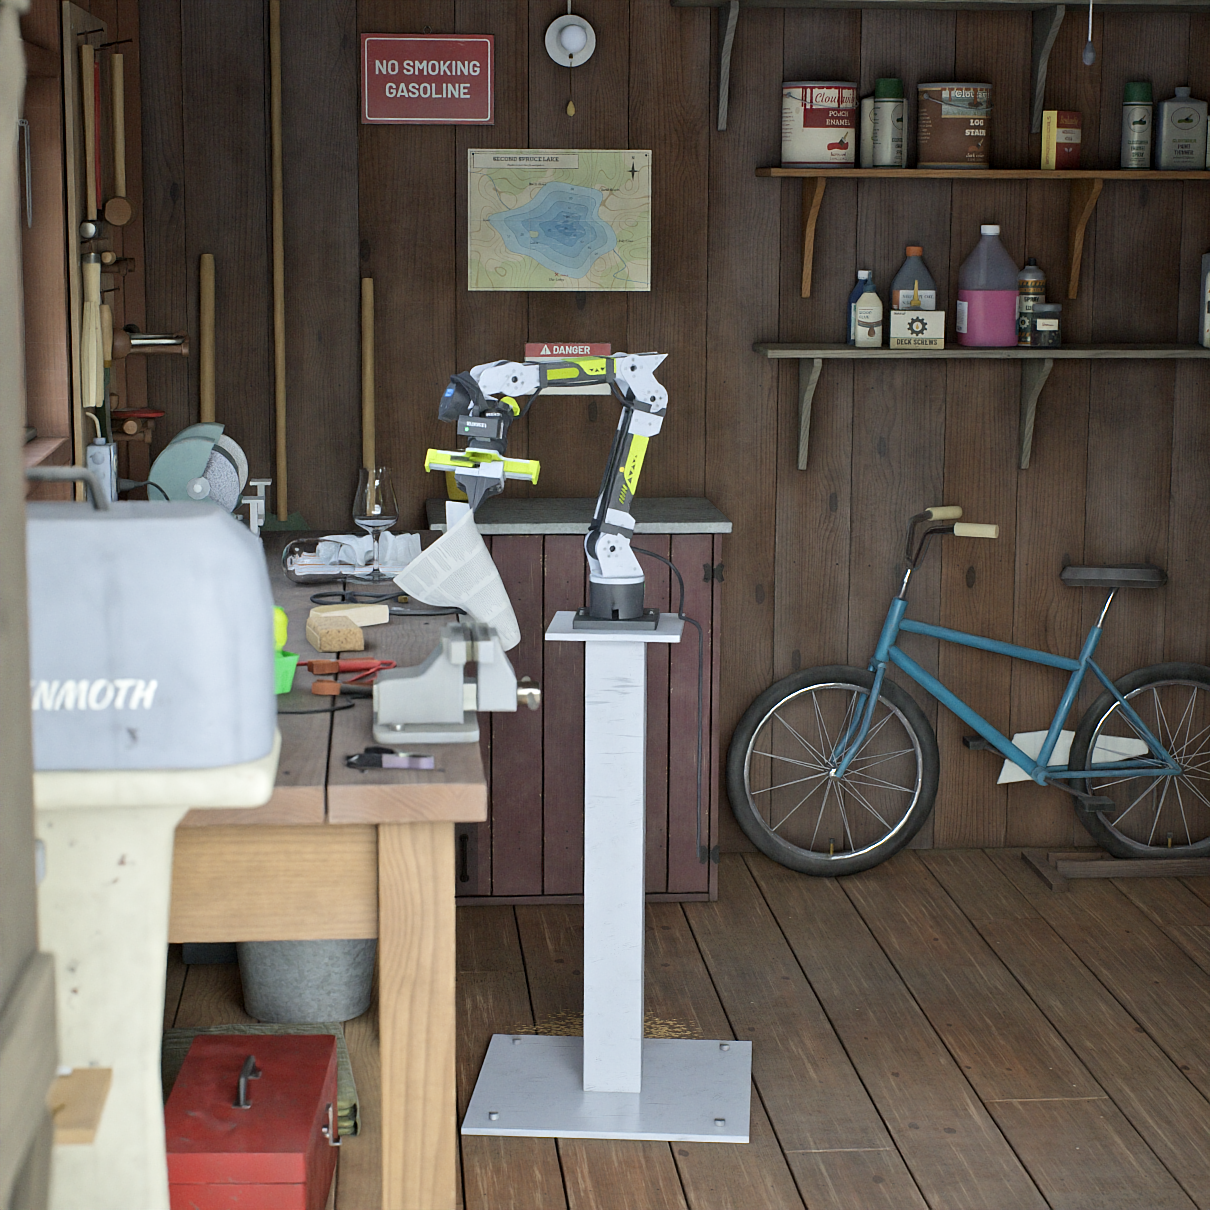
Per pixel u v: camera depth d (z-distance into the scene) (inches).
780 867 236.42
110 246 193.93
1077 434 238.01
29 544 91.98
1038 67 229.75
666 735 222.20
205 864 117.37
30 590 91.44
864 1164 164.66
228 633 92.44
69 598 91.56
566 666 220.41
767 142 231.10
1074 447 238.19
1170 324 237.09
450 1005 118.47
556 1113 172.00
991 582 239.60
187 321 230.11
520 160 229.35
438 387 232.09
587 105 229.15
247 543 94.79
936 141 225.86
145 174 226.75
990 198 233.70
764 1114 173.42
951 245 234.09
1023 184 233.76
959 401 236.52
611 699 171.62
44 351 170.51
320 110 227.18
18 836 68.95
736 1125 170.01
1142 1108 175.02
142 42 224.88
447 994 118.37
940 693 230.98
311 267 229.35
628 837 173.09
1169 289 236.54
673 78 229.43
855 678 229.89
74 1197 98.78
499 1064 181.52
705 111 230.16
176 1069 149.79
